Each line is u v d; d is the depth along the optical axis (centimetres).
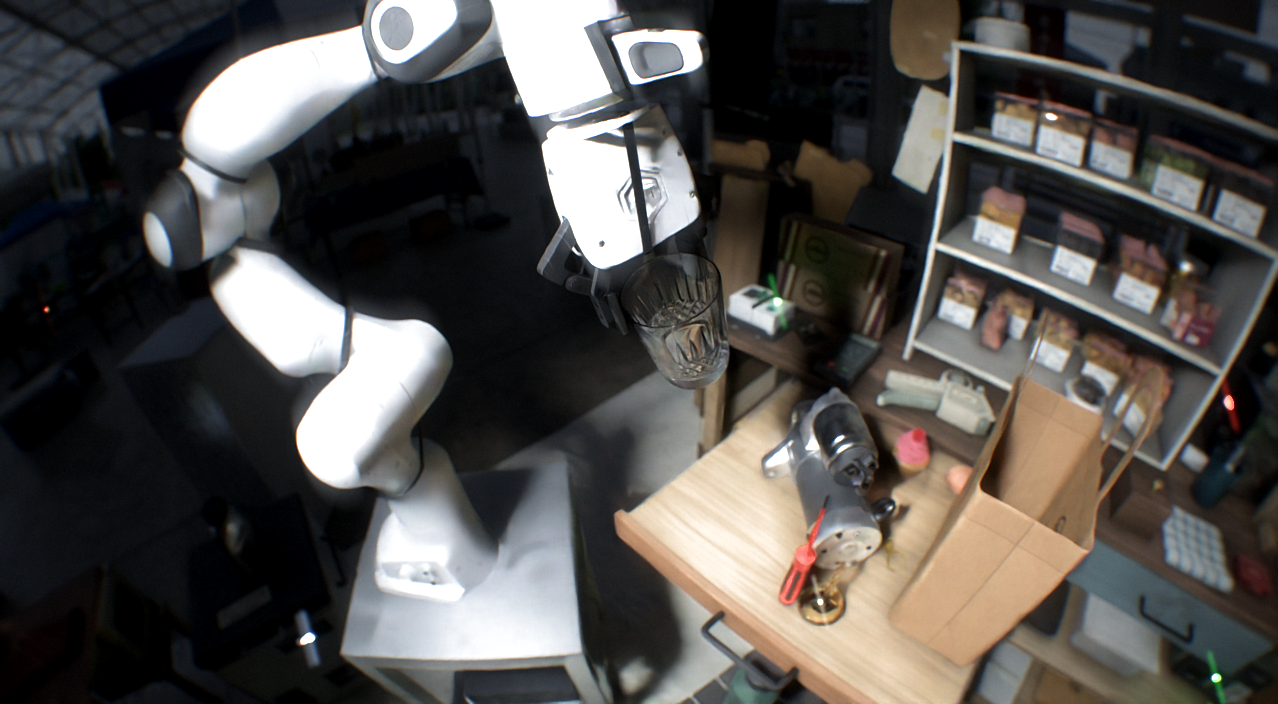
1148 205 47.9
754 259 155.2
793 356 89.0
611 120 28.0
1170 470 47.7
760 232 150.3
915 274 108.2
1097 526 44.9
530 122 925.7
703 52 24.0
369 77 36.1
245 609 74.1
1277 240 22.0
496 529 75.0
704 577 54.7
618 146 29.6
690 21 585.8
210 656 62.8
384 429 46.0
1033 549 28.3
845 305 94.6
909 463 62.5
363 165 333.8
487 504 79.7
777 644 45.7
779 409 80.3
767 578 53.7
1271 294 149.1
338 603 86.6
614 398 203.3
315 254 435.6
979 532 32.7
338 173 494.1
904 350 87.8
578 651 56.5
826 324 98.0
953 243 70.5
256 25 232.6
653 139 30.7
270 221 46.7
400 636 57.2
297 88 31.1
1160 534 39.3
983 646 34.7
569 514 77.5
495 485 83.4
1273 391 33.2
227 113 28.2
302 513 100.8
